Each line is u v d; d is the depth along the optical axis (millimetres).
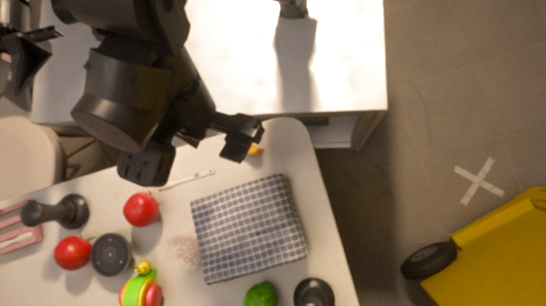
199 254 619
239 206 549
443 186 1275
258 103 701
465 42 1329
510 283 764
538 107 1256
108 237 617
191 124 362
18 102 1478
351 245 1301
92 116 253
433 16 1362
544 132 1242
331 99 678
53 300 654
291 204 577
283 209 538
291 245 525
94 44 784
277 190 544
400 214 1286
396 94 1346
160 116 293
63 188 681
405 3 1387
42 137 977
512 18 1312
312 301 501
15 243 663
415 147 1309
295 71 697
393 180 1306
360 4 693
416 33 1364
